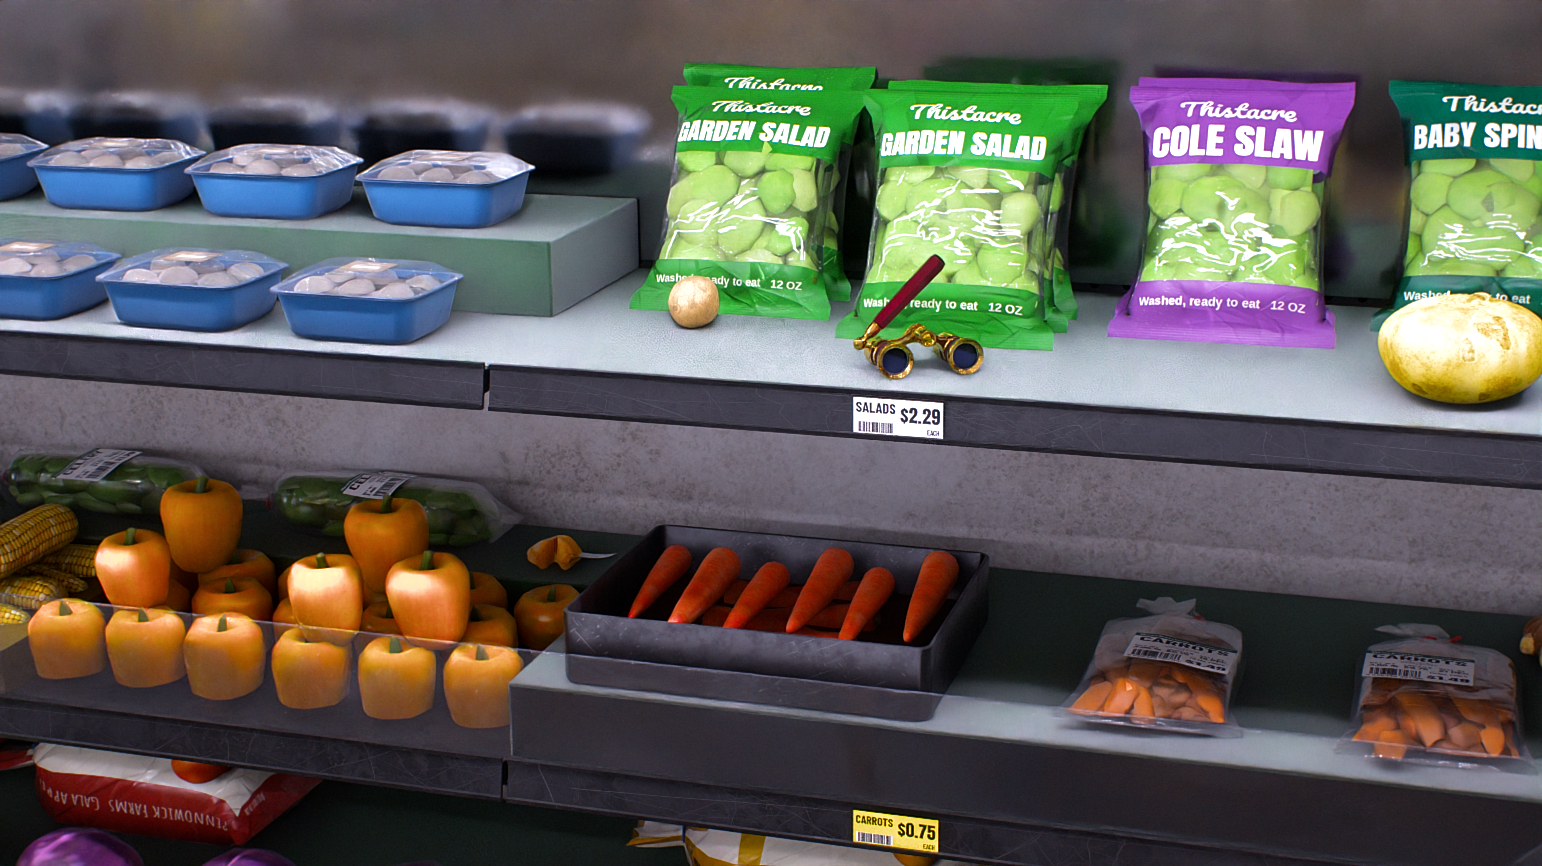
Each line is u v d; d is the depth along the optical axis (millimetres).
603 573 2072
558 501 2422
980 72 2153
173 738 2109
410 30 2319
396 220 2150
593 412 1883
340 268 2024
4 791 2572
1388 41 2034
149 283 2038
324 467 2498
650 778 1966
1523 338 1723
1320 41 2052
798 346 1978
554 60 2281
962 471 2274
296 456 2505
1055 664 2029
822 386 1822
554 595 2209
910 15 2159
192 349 1991
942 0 2146
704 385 1852
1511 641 2073
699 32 2227
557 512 2426
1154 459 1746
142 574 2151
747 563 2193
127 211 2246
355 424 2471
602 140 2289
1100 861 1857
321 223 2172
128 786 2410
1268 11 2059
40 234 2239
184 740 2106
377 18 2327
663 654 1956
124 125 2451
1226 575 2220
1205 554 2221
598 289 2204
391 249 2126
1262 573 2208
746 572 2196
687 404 1857
